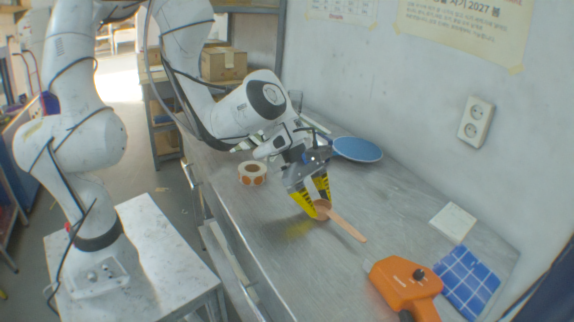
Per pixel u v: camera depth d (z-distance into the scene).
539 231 0.425
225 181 0.685
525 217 0.463
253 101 0.460
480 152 0.571
